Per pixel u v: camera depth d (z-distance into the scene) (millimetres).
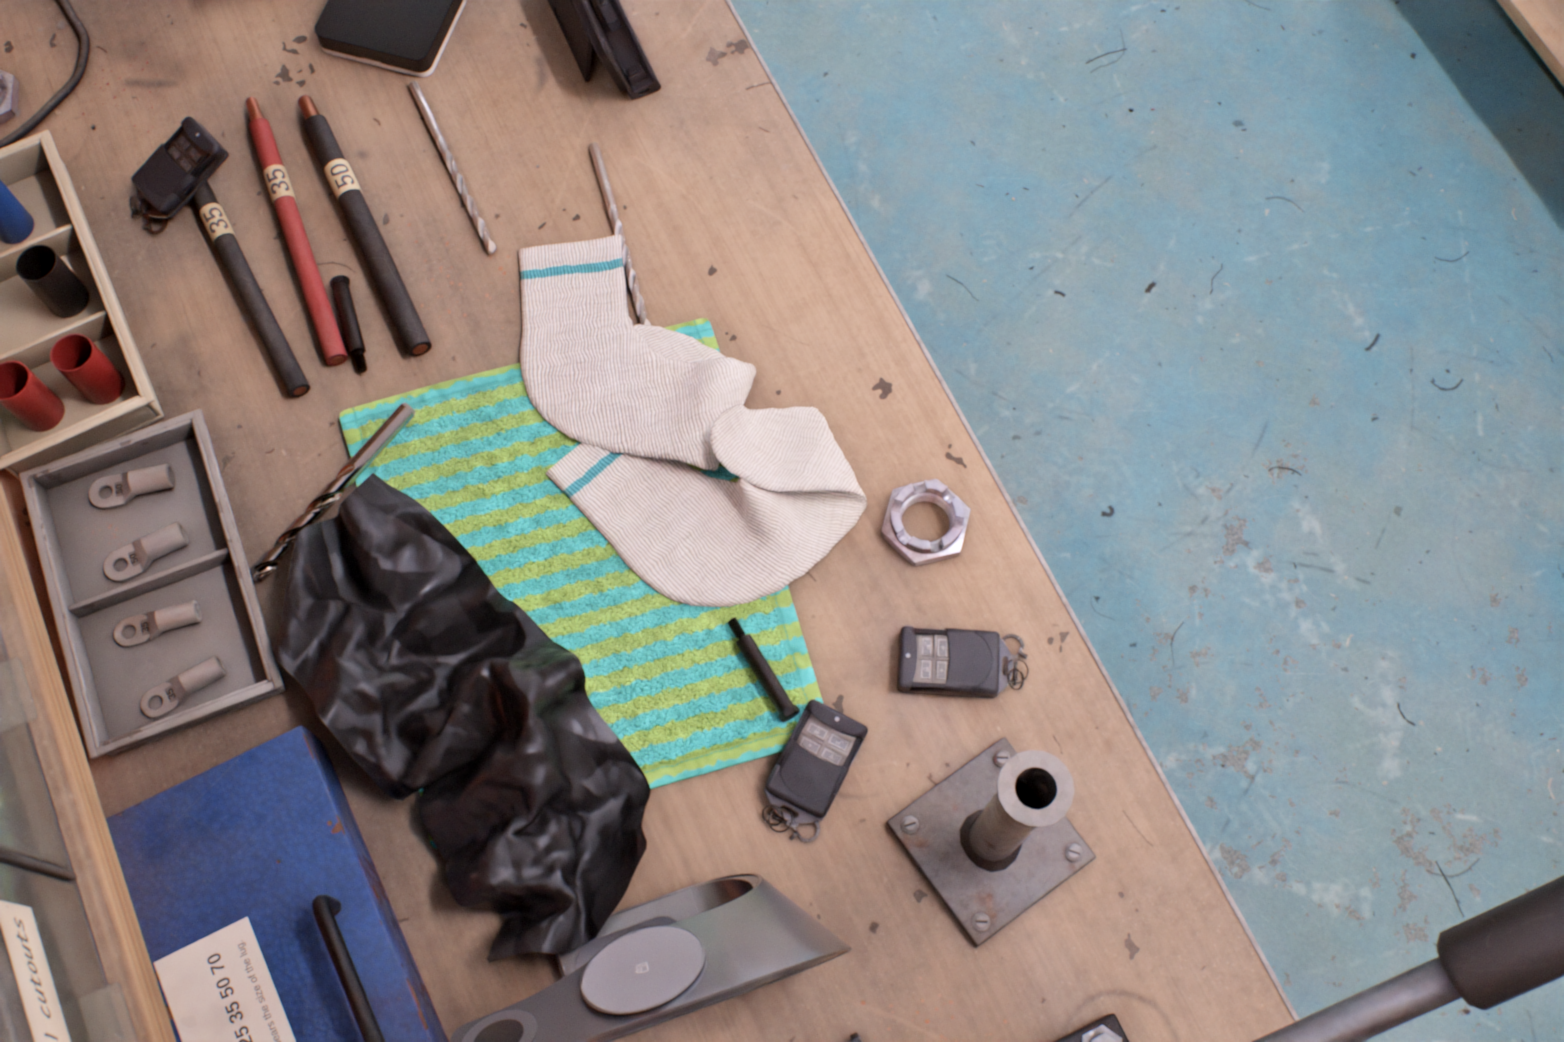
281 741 778
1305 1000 1616
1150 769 816
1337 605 1771
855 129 1997
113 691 825
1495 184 1973
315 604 808
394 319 897
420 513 838
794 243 928
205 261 923
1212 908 791
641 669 830
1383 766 1705
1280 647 1753
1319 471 1830
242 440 882
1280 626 1762
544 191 941
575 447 876
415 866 797
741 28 987
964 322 1898
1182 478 1826
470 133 955
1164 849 802
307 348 902
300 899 751
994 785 807
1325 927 1643
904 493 852
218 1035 728
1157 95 2018
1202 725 1721
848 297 916
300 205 937
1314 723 1722
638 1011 664
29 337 900
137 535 857
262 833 762
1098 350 1885
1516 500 1818
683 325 904
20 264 870
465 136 955
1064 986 777
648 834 803
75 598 843
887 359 901
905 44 2045
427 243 928
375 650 808
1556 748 1712
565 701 787
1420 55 2044
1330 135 1998
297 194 940
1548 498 1819
